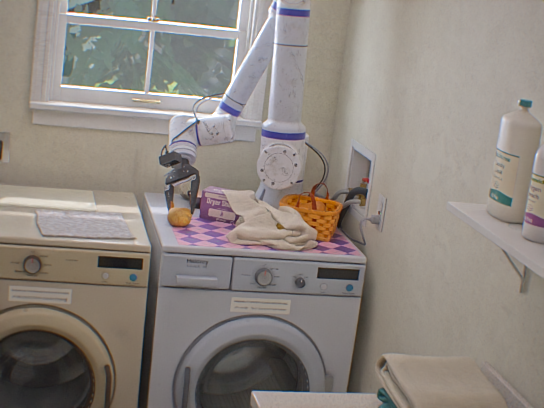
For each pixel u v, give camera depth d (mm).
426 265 3035
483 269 2646
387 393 2359
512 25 2563
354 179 3846
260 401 2366
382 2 3591
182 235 3383
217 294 3330
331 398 2433
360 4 3844
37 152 3860
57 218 3392
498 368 2514
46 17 3732
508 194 2249
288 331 3372
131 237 3277
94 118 3861
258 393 2409
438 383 2274
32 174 3876
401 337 3194
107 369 3244
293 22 3494
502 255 2543
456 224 2839
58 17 3786
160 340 3328
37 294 3201
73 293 3226
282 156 3572
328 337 3453
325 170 3868
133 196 3839
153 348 3330
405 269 3204
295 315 3407
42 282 3195
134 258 3234
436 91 3047
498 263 2562
